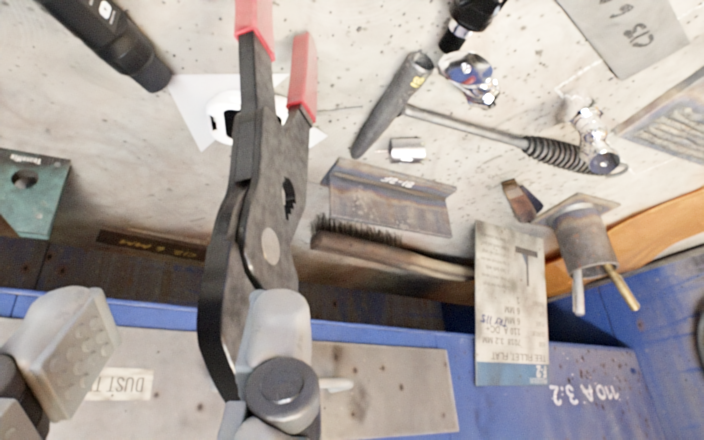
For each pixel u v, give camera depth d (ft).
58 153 1.264
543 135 1.344
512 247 1.935
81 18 0.763
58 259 2.374
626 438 2.053
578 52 1.049
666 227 2.064
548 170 1.531
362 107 1.164
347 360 1.374
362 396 1.345
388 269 2.325
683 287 2.362
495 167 1.492
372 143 1.239
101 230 1.634
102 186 1.436
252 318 0.282
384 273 2.377
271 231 0.542
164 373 1.064
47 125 1.154
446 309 3.872
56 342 0.260
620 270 2.615
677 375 2.294
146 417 1.001
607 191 1.699
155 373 1.053
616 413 2.098
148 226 1.712
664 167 1.562
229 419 0.220
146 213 1.618
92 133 1.196
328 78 1.076
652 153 1.474
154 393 1.031
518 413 1.715
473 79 0.908
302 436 0.232
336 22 0.932
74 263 2.411
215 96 1.055
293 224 0.657
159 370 1.061
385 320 3.492
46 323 0.269
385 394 1.397
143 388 1.022
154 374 1.051
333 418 1.261
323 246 1.655
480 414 1.600
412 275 2.437
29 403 0.249
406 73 1.004
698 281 2.309
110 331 0.314
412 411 1.426
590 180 1.613
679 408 2.253
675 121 1.259
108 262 2.515
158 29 0.915
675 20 0.956
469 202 1.708
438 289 2.705
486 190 1.631
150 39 0.936
